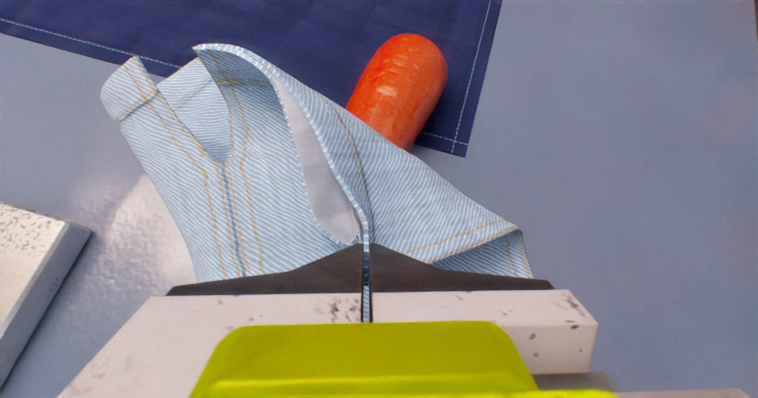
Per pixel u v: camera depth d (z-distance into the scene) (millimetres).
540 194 213
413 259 110
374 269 98
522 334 68
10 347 163
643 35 258
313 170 137
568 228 207
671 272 202
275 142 164
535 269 198
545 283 86
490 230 165
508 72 240
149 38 231
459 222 162
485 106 230
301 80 227
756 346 192
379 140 155
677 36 259
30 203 193
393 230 151
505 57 244
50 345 172
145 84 162
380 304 73
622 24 260
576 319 70
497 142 222
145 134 169
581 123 230
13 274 165
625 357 186
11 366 166
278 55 232
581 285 197
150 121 166
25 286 164
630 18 262
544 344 69
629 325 191
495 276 91
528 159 220
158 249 190
